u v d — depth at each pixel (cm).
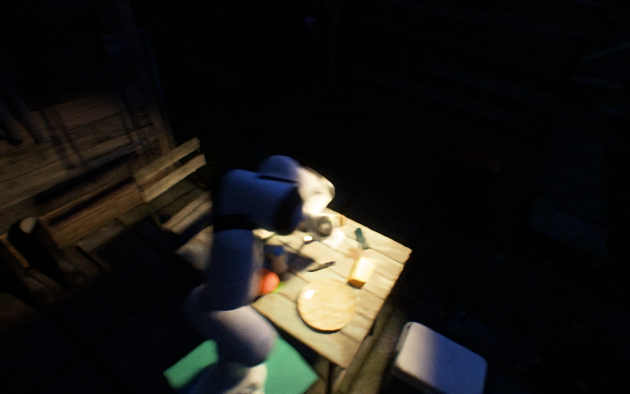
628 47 455.6
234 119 345.4
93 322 175.0
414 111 355.4
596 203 295.2
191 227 171.6
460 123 362.2
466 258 232.2
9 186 168.4
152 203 245.8
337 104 383.8
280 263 122.3
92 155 196.1
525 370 175.6
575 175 327.6
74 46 159.3
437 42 331.2
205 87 387.9
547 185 309.2
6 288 185.1
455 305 202.4
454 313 198.0
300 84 427.4
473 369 140.8
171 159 164.6
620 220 279.9
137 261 206.2
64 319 175.0
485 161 238.3
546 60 289.2
